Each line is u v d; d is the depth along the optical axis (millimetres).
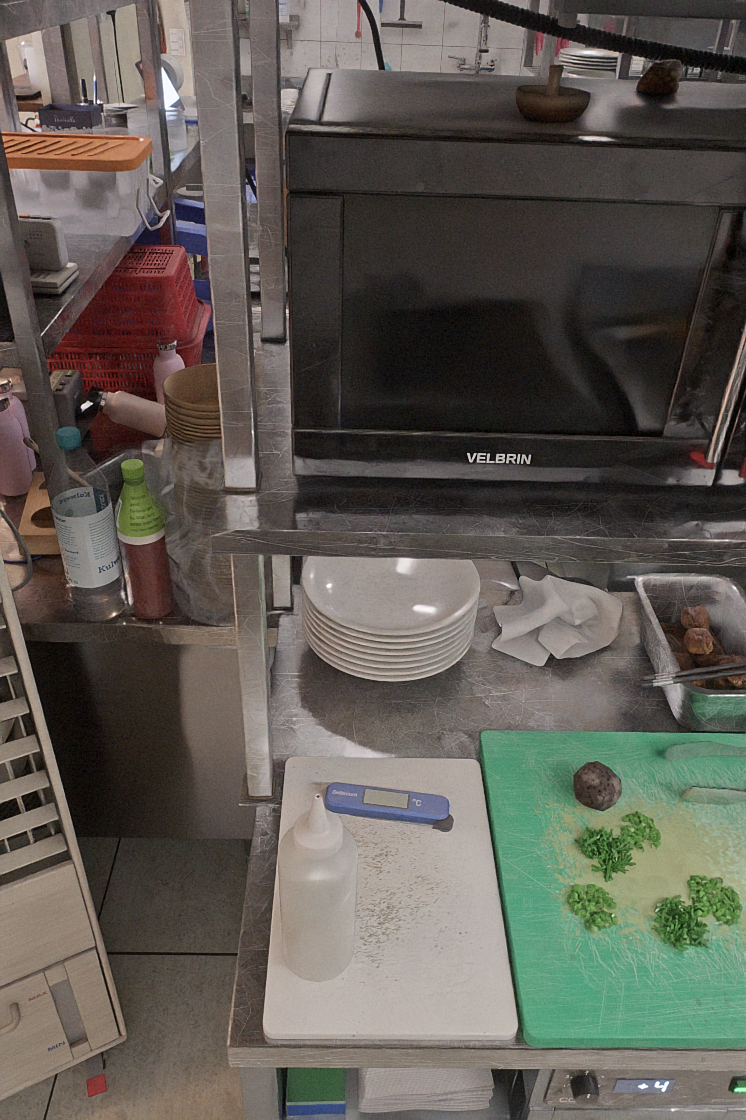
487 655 1307
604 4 865
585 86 878
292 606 1375
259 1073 911
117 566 1390
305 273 694
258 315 2580
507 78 910
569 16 880
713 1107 969
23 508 1683
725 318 720
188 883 1933
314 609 1207
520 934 918
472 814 1053
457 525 778
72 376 1852
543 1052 848
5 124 2009
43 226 1396
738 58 988
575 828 1031
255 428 789
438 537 768
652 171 652
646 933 924
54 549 1567
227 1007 1713
